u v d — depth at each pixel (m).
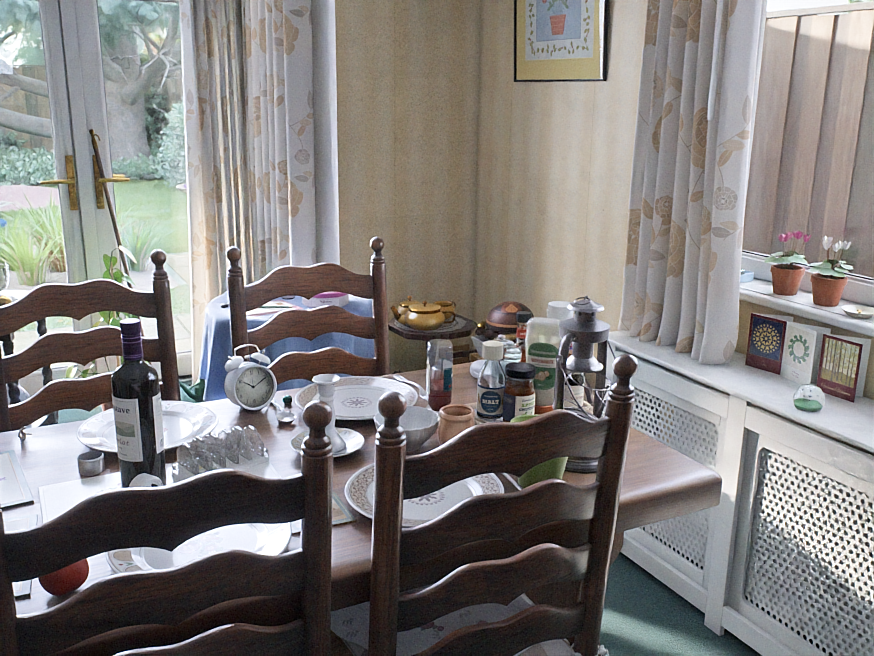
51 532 0.949
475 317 3.830
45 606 1.123
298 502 1.095
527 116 3.281
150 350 2.080
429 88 3.478
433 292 3.721
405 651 1.403
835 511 2.130
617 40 2.769
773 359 2.261
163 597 1.027
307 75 3.405
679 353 2.430
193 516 1.009
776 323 2.238
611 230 2.905
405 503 1.395
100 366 4.078
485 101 3.545
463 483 1.468
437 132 3.542
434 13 3.409
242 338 2.130
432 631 1.454
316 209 3.668
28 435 1.673
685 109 2.301
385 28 3.332
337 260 3.506
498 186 3.529
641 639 2.285
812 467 1.987
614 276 2.918
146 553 1.237
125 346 1.368
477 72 3.558
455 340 3.834
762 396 2.092
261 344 2.176
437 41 3.444
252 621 1.170
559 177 3.139
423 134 3.516
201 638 1.075
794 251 2.302
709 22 2.198
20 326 1.933
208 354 3.040
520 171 3.368
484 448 1.170
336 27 3.244
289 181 3.485
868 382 2.088
